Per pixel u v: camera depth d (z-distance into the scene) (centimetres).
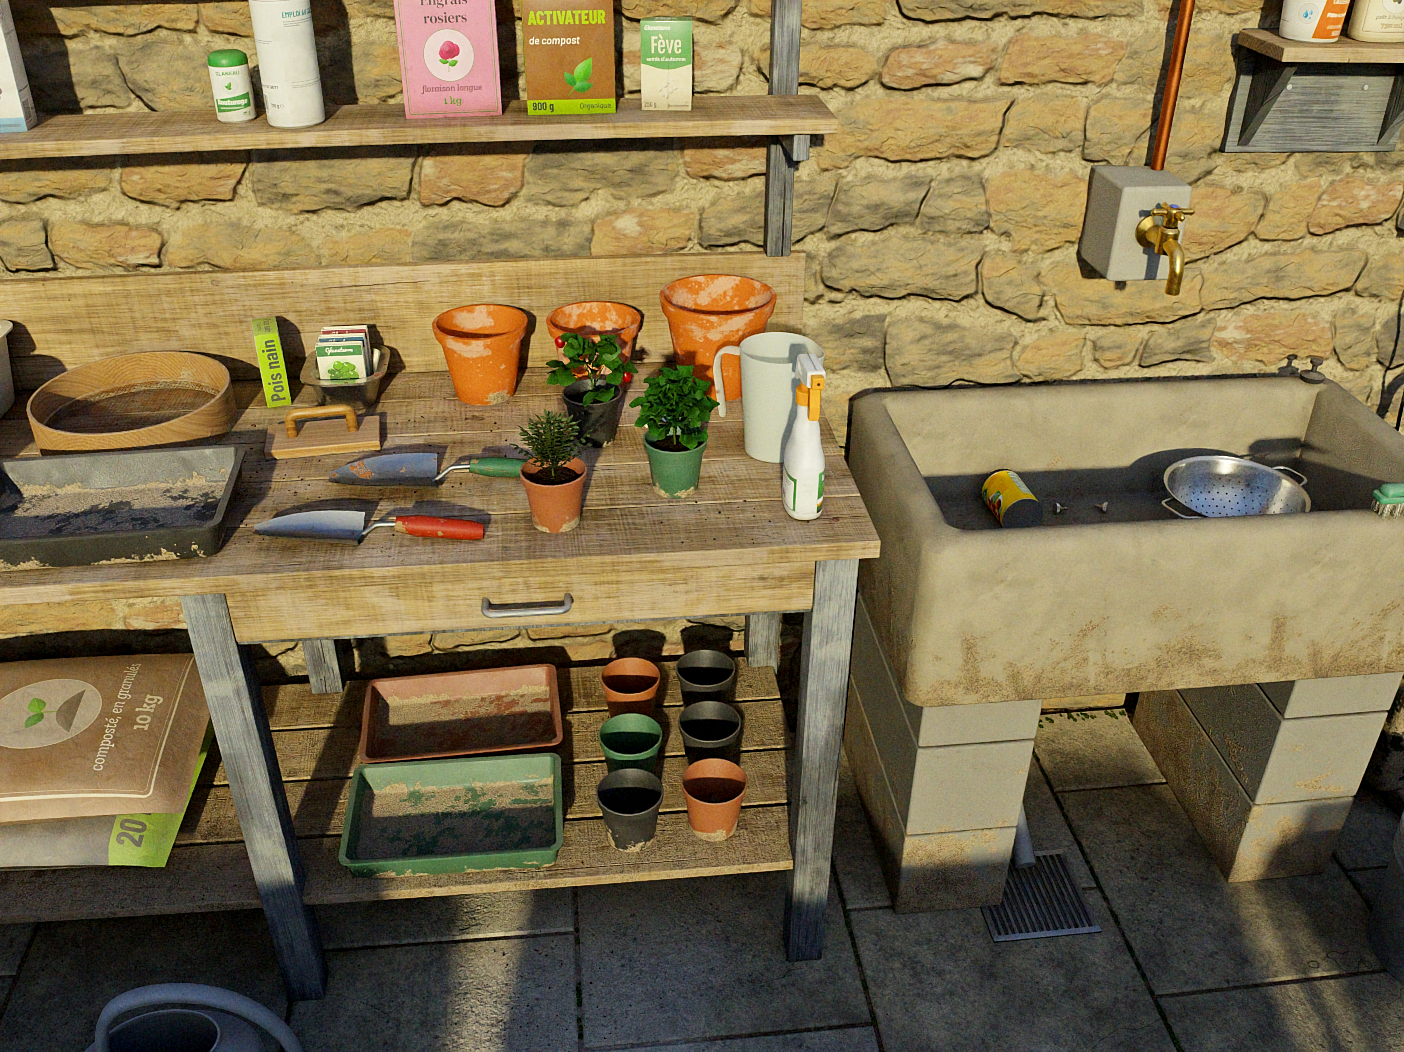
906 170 204.7
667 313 194.2
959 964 212.8
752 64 192.5
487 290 202.6
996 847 215.2
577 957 214.5
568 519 165.4
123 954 212.6
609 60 174.0
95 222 194.2
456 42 170.4
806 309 216.5
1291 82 201.1
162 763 197.1
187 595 160.9
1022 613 183.0
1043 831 239.7
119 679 211.2
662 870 199.9
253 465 181.4
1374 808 244.6
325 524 164.2
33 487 172.8
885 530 198.7
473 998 206.3
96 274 199.3
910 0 188.9
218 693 169.7
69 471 172.6
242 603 161.7
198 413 182.5
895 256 211.1
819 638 175.9
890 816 221.6
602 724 230.3
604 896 225.5
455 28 169.4
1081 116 202.4
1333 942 216.2
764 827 208.2
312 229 199.5
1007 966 212.4
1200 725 236.4
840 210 206.1
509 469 176.1
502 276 201.7
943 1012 204.4
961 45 194.1
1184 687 194.6
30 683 209.1
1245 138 204.5
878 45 193.7
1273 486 213.4
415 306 202.7
